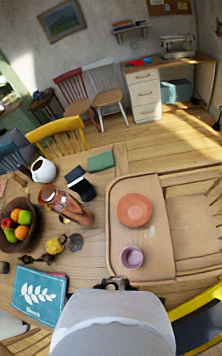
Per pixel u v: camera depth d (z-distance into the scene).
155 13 0.928
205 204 0.589
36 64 1.508
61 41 1.279
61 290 0.424
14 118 1.783
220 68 1.002
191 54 1.087
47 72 1.633
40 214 0.665
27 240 0.522
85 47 1.372
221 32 0.669
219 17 0.544
